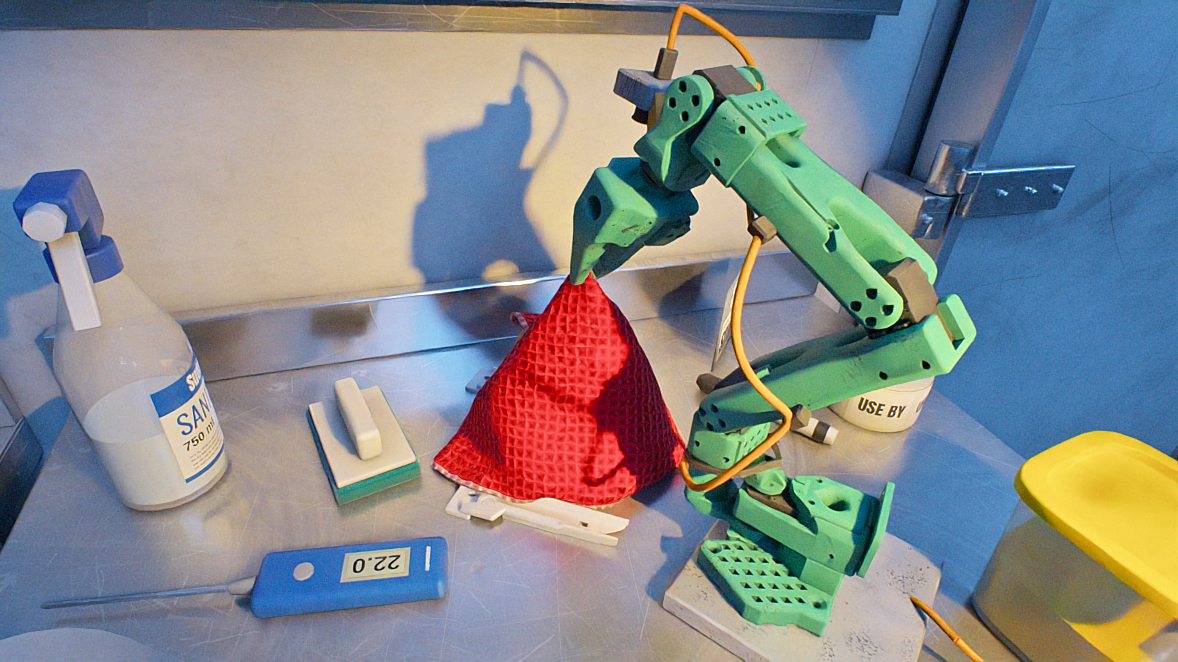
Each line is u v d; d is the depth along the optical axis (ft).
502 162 1.901
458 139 1.818
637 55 1.868
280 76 1.577
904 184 2.292
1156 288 3.101
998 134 2.137
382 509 1.512
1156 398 3.838
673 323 2.332
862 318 0.939
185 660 1.173
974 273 2.511
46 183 1.123
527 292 2.096
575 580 1.378
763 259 2.385
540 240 2.089
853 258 0.918
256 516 1.469
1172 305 3.259
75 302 1.127
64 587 1.282
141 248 1.676
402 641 1.235
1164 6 2.092
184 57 1.485
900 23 2.122
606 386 1.499
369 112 1.695
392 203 1.850
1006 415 3.254
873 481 1.693
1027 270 2.628
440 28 1.634
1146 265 2.949
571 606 1.323
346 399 1.611
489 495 1.531
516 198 1.979
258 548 1.395
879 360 0.945
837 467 1.731
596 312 1.439
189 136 1.577
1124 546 1.085
